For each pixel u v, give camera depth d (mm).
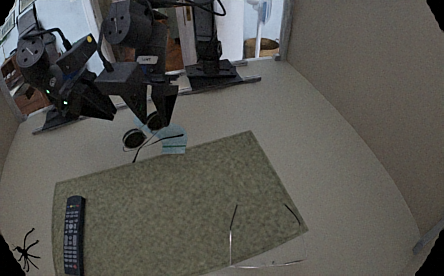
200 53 651
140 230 371
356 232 343
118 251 334
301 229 364
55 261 285
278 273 309
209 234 368
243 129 572
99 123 611
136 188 441
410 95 327
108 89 268
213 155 506
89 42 260
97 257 318
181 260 330
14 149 528
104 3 1919
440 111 236
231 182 451
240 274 313
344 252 317
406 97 341
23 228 319
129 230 369
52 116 599
